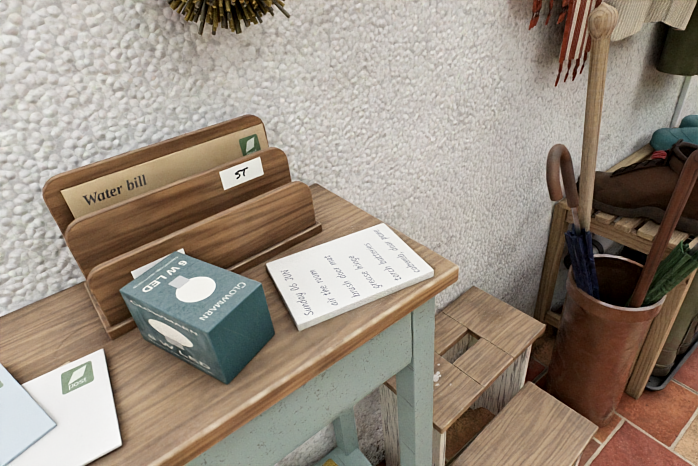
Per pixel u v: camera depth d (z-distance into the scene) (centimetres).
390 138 71.5
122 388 36.4
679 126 143.5
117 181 43.9
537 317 141.1
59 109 42.3
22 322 44.3
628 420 119.0
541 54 88.3
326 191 61.9
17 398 35.3
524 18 80.5
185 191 44.9
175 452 31.4
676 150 95.5
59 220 42.2
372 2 59.2
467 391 83.0
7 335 42.9
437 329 96.5
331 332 39.6
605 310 94.6
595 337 100.3
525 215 111.9
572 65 97.3
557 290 148.1
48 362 39.5
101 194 43.3
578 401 112.8
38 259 46.3
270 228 48.6
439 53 70.7
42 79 40.5
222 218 44.1
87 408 34.3
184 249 42.7
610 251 167.1
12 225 43.6
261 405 35.1
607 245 132.9
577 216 88.8
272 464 43.2
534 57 87.3
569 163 82.1
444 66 72.6
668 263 86.6
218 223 44.1
